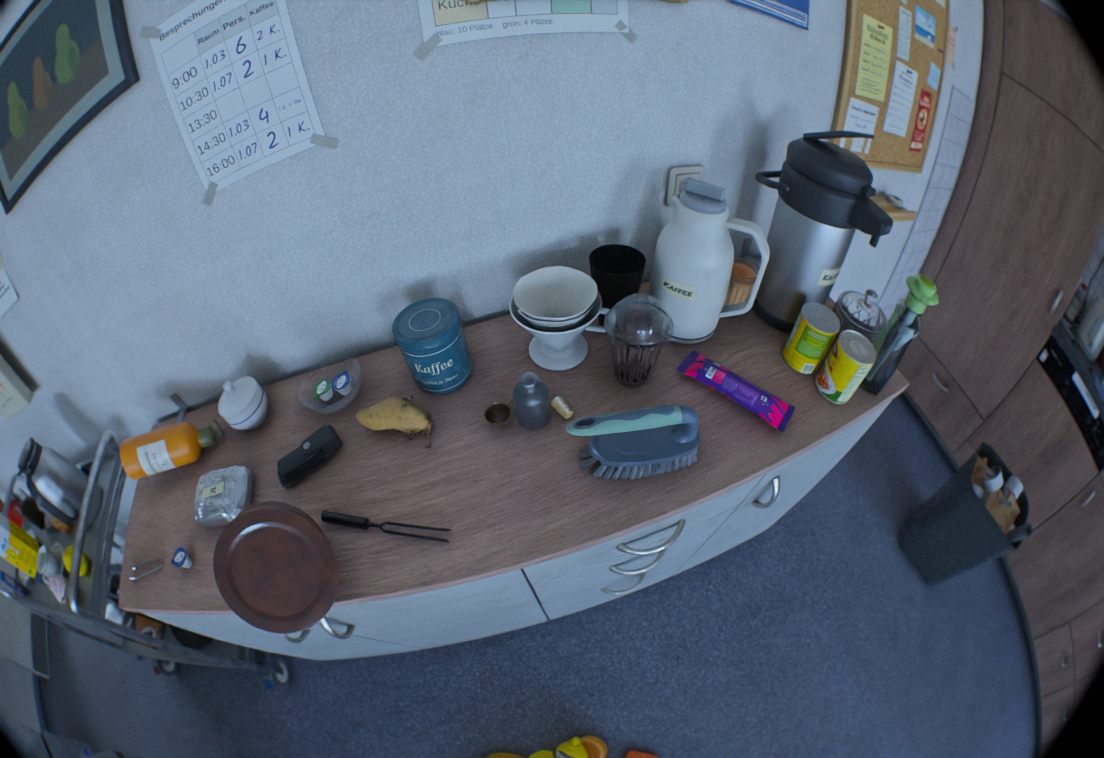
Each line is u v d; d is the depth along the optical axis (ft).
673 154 2.027
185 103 1.052
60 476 1.385
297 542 1.193
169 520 1.630
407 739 2.795
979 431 3.100
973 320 3.036
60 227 1.006
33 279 1.032
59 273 1.154
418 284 2.226
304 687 3.104
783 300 2.070
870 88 1.742
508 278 2.380
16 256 0.851
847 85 1.716
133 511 1.650
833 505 4.013
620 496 1.653
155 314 1.694
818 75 1.708
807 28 1.418
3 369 1.008
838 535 3.740
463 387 2.139
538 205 2.079
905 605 2.846
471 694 3.172
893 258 3.443
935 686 1.891
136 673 2.596
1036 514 1.838
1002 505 1.964
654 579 3.340
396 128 1.565
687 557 2.957
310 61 1.196
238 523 1.081
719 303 1.989
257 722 2.666
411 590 1.443
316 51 1.173
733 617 3.413
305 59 1.180
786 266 1.936
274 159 1.450
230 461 1.909
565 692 3.139
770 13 1.370
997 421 2.752
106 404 1.905
